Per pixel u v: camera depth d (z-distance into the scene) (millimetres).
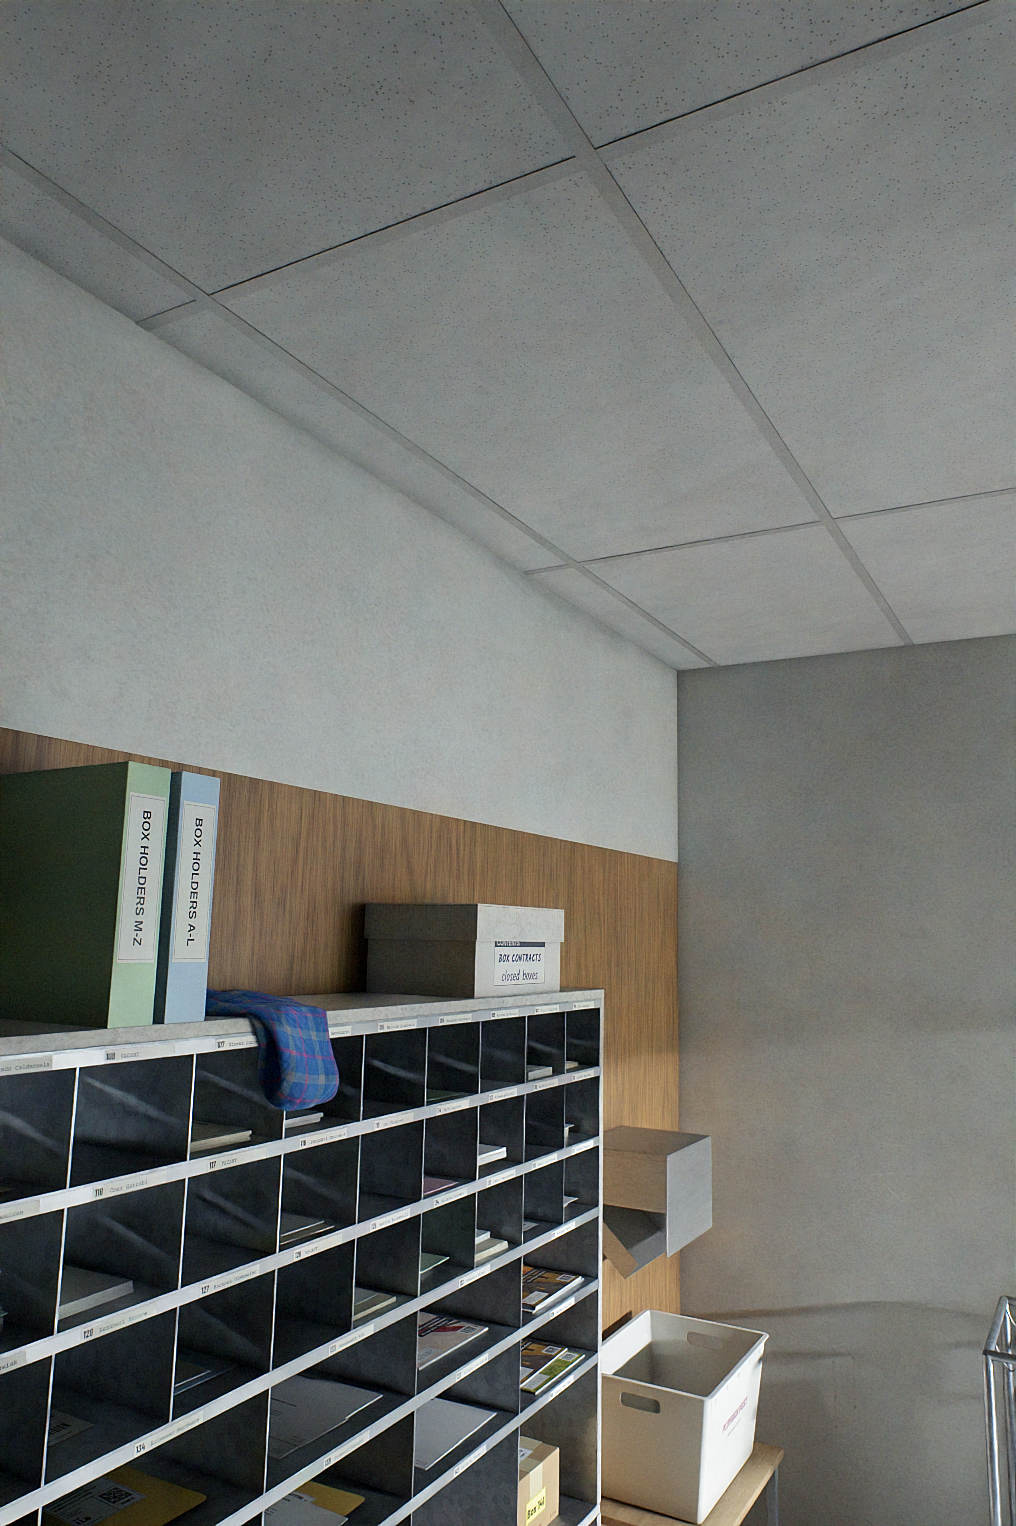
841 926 3183
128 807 1185
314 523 1930
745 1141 3224
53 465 1445
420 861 2161
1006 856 2991
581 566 2583
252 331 1600
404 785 2129
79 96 1158
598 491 2154
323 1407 1537
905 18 1039
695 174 1257
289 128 1198
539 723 2664
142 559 1572
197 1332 1389
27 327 1423
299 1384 1614
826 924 3205
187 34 1075
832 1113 3114
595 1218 2173
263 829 1762
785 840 3305
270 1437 1443
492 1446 1763
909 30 1051
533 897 2578
